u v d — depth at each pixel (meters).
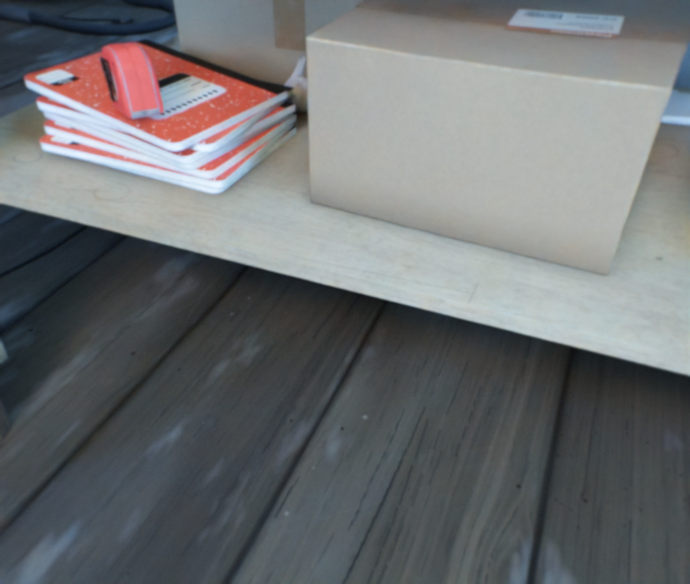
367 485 0.809
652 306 0.611
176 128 0.747
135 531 0.762
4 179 0.788
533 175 0.621
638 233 0.708
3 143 0.861
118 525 0.769
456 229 0.689
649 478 0.828
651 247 0.687
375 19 0.693
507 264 0.662
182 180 0.772
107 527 0.767
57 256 1.190
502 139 0.615
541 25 0.670
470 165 0.642
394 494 0.800
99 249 1.209
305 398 0.920
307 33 0.979
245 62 1.037
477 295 0.622
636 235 0.705
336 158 0.707
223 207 0.747
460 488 0.808
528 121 0.597
